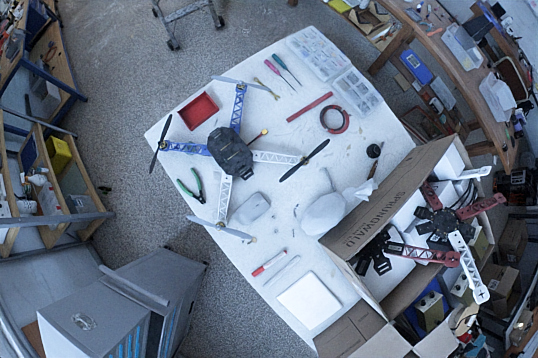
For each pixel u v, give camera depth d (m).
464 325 0.536
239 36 1.533
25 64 0.702
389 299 0.469
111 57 1.536
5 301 0.388
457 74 0.759
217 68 1.503
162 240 1.386
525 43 0.758
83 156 1.445
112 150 1.448
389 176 0.649
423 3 0.806
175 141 0.684
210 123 0.689
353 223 0.558
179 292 0.839
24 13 0.664
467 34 0.634
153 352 0.625
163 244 1.383
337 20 1.558
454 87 1.509
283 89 0.700
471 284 0.259
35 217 0.653
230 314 1.335
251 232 0.657
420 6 0.771
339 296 0.634
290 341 1.310
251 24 1.546
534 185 0.892
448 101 1.206
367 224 0.485
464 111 1.484
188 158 0.679
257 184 0.670
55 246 0.975
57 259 0.944
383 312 0.406
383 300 0.484
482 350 0.538
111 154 1.445
